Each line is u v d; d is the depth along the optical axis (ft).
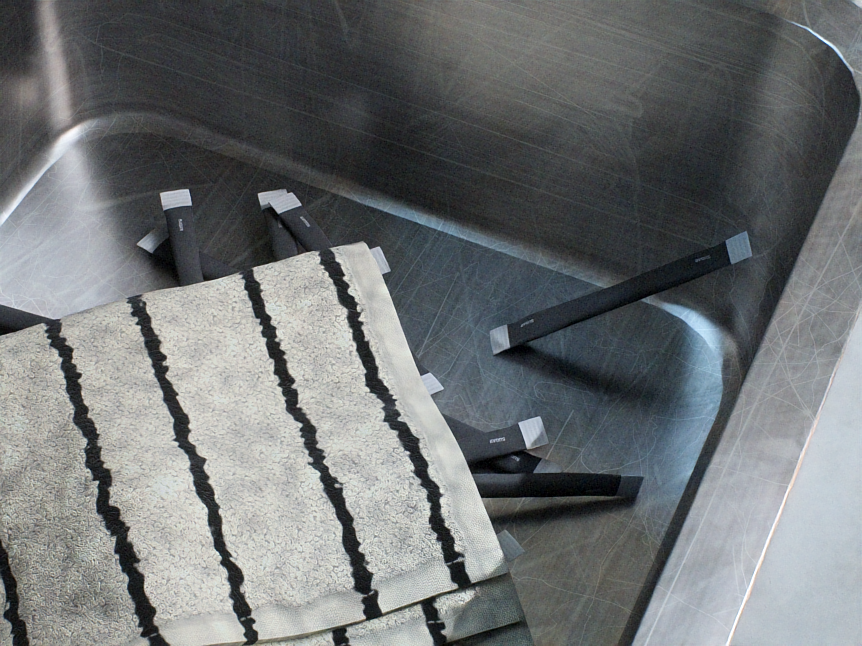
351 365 2.301
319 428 2.235
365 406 2.258
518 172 2.485
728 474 1.742
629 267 2.517
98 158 2.654
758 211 2.337
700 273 2.355
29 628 2.069
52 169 2.638
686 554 1.684
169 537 2.063
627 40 2.267
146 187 2.622
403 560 2.118
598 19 2.264
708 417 2.400
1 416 2.238
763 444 1.765
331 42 2.467
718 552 1.687
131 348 2.287
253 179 2.639
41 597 2.082
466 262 2.553
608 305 2.395
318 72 2.513
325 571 2.111
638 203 2.435
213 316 2.343
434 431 2.210
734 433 1.772
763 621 1.653
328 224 2.589
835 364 1.829
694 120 2.307
